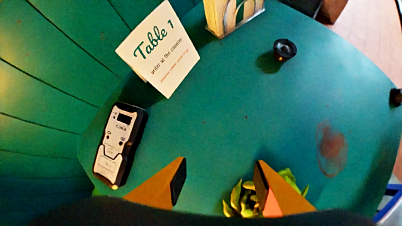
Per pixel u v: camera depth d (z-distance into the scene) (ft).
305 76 0.787
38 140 1.218
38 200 1.488
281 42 0.789
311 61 0.806
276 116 0.756
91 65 1.382
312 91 0.754
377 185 0.485
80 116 1.616
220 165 0.736
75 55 1.170
